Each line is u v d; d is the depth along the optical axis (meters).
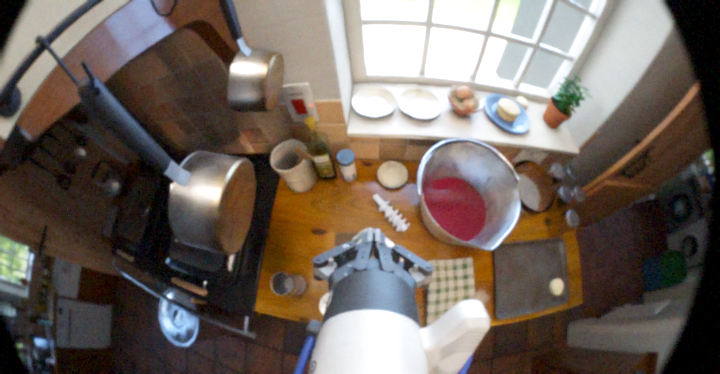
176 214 0.236
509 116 0.602
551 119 0.573
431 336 0.110
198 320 0.974
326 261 0.213
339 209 0.747
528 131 0.605
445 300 0.547
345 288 0.148
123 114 0.130
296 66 0.485
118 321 1.322
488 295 0.549
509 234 0.623
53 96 0.071
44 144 0.425
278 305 0.618
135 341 1.231
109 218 0.862
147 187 0.853
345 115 0.646
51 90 0.066
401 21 0.547
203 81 0.515
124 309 1.397
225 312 1.286
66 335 0.609
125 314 1.370
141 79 0.470
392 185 0.755
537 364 0.820
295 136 0.743
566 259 0.517
